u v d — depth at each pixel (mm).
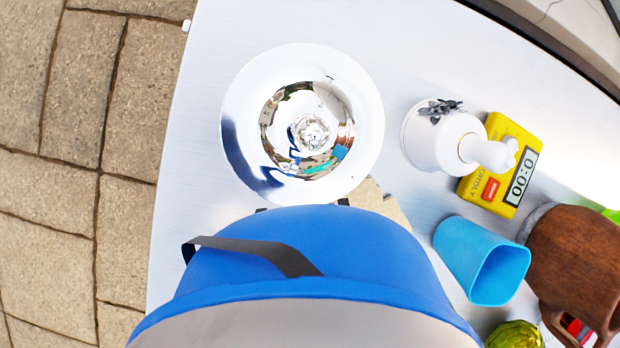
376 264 74
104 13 1084
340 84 252
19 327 1319
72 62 1104
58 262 1286
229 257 81
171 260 336
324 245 79
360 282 50
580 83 371
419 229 376
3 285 1251
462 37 329
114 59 1140
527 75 353
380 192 345
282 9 294
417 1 312
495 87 349
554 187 401
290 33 301
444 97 342
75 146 1189
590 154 403
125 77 1166
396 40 319
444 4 317
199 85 299
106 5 1076
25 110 1103
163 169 312
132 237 1323
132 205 1291
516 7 365
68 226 1258
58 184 1209
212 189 325
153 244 328
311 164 252
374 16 309
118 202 1277
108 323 1401
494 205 358
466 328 53
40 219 1225
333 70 250
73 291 1331
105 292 1359
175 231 329
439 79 336
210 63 296
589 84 374
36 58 1062
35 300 1304
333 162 261
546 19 356
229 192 329
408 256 83
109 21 1096
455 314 54
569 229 326
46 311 1328
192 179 320
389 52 321
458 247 324
